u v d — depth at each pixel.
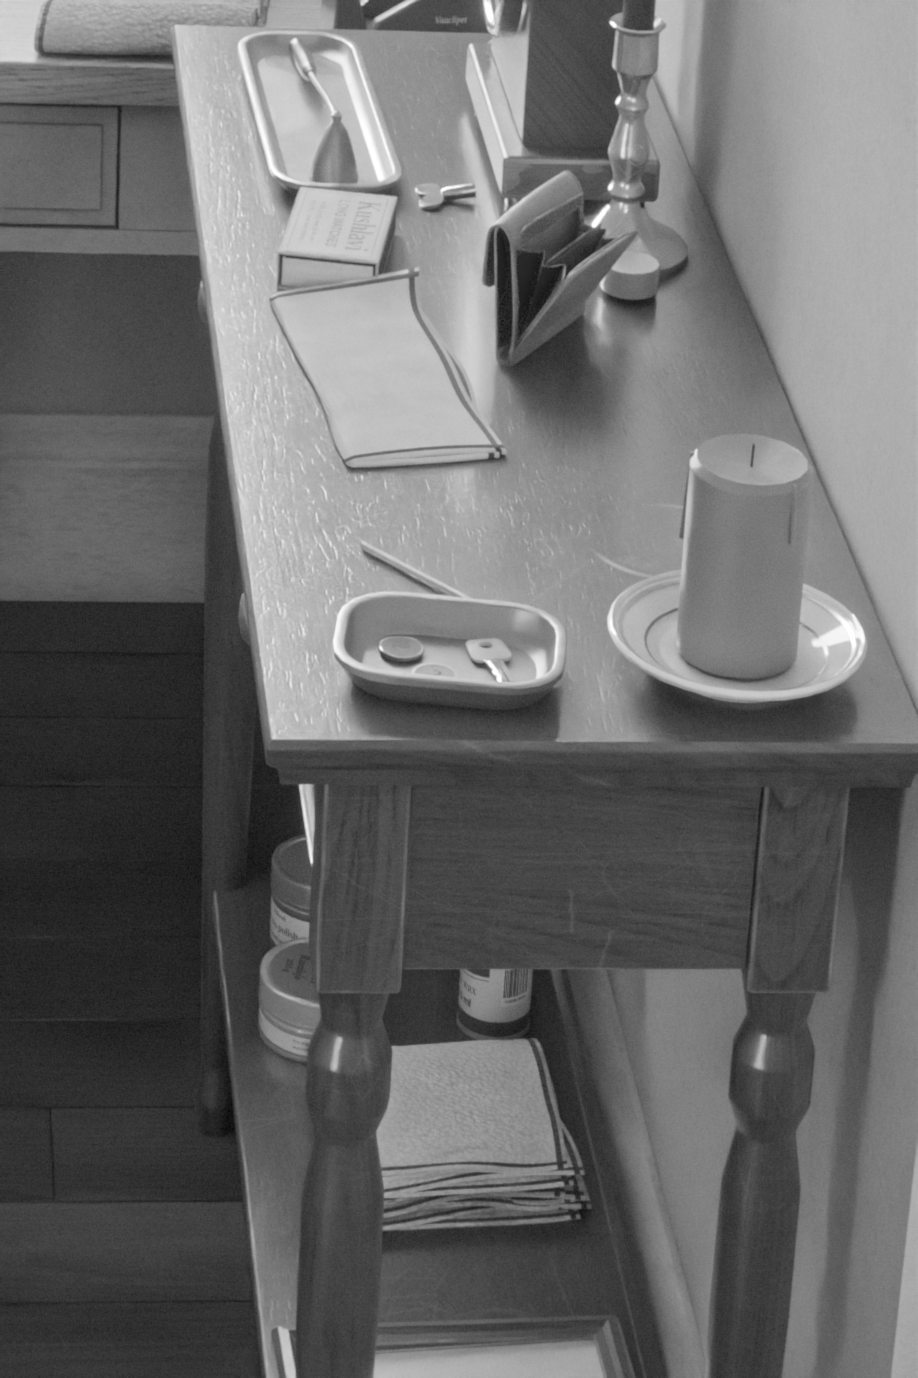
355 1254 2.325
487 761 2.176
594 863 2.253
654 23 2.706
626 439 2.513
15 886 3.709
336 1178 2.309
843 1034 2.439
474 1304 2.850
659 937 2.275
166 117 3.241
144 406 4.149
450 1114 2.989
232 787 3.265
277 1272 2.866
